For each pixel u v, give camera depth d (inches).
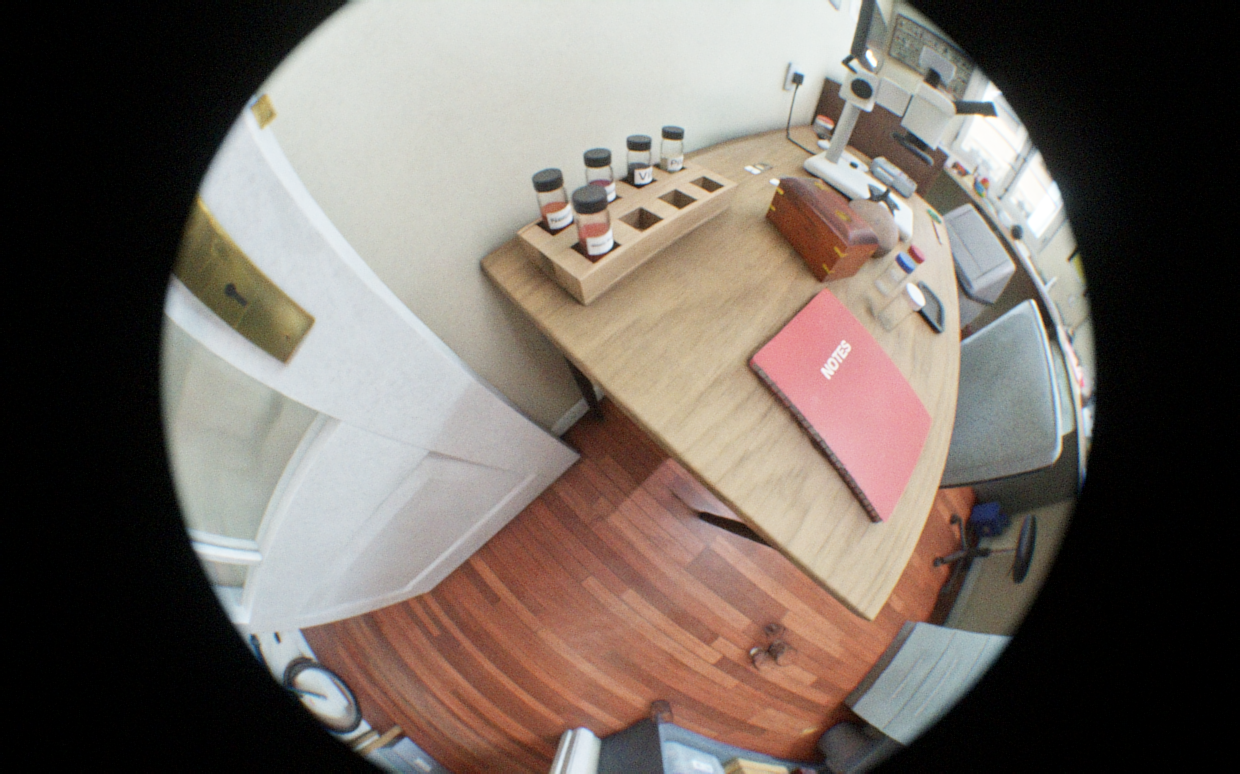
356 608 12.48
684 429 8.57
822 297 10.07
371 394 6.86
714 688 21.77
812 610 25.84
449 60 3.91
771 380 8.77
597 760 12.20
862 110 16.94
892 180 16.88
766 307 10.36
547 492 34.50
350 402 6.22
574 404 34.97
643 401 8.94
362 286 4.81
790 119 20.91
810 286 10.88
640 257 10.60
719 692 21.31
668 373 9.30
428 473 12.54
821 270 10.64
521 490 26.91
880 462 7.31
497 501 24.03
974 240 16.11
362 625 21.61
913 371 9.17
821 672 20.06
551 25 4.64
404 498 11.88
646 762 10.18
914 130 7.03
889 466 7.21
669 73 9.62
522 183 10.51
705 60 9.64
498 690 20.92
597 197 7.33
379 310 5.64
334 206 4.84
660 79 9.75
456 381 10.07
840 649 21.50
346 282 4.35
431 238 9.13
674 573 30.12
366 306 5.22
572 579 29.88
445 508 16.46
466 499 18.31
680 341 9.76
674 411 8.80
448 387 9.89
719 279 10.89
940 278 12.17
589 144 11.15
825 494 7.51
